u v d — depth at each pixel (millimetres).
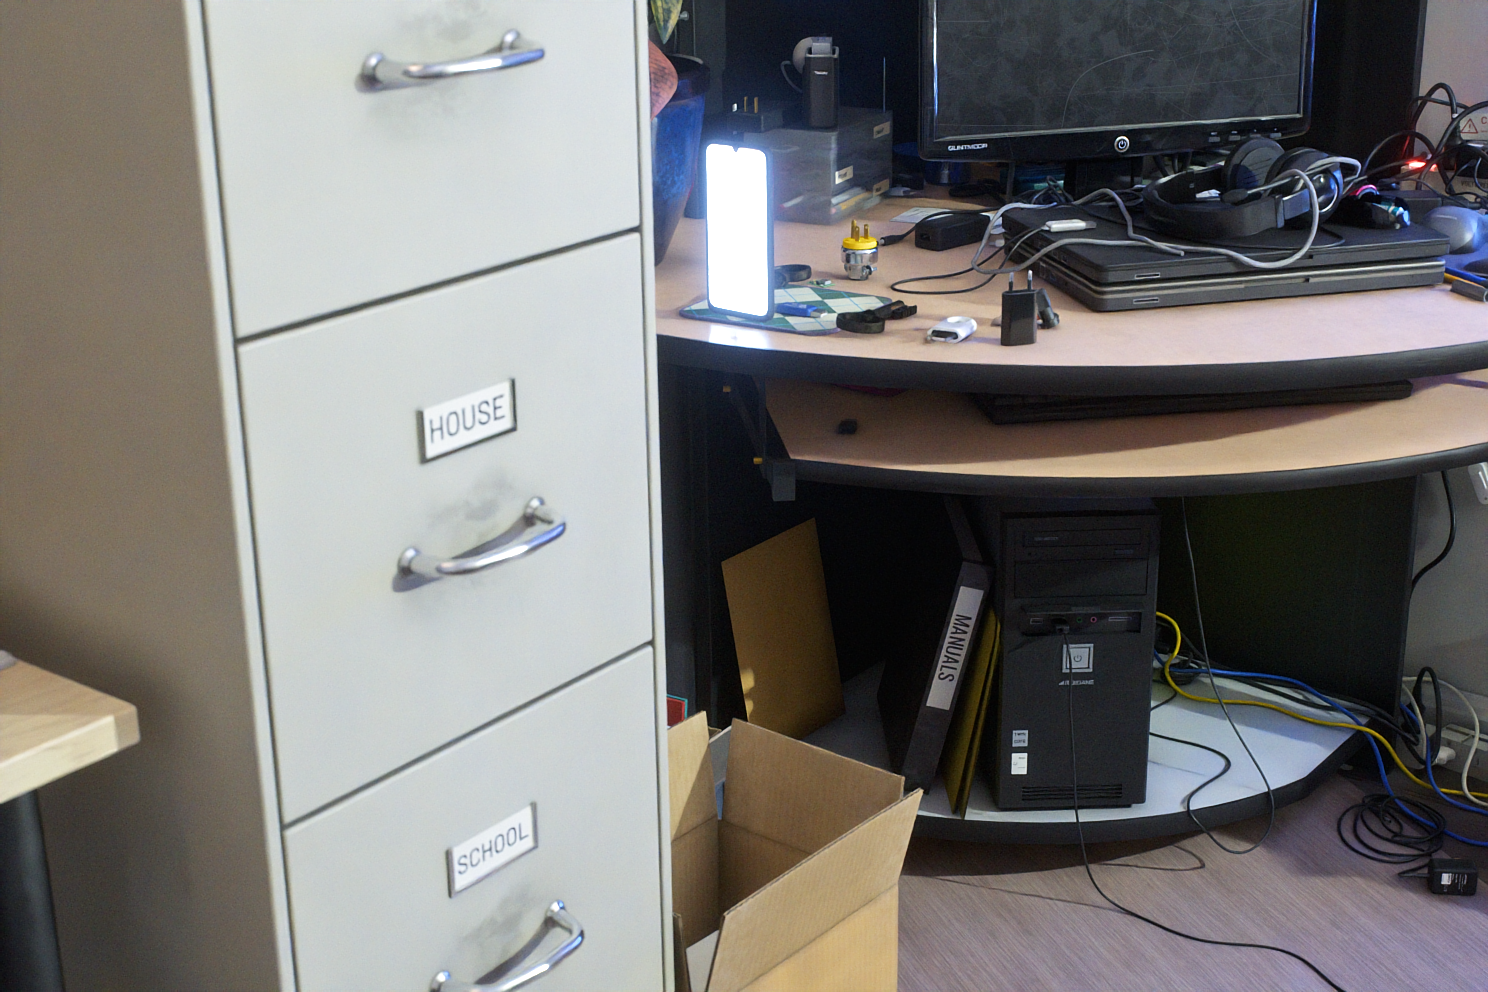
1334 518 2707
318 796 1328
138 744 1358
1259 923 2440
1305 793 2564
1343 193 2197
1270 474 1994
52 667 1395
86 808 1418
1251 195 2234
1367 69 2586
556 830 1524
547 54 1362
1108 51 2410
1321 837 2626
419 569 1343
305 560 1281
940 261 2286
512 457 1410
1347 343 1963
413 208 1296
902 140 2809
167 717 1329
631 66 1429
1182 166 2519
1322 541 2726
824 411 2193
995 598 2455
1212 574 2837
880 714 2744
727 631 2600
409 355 1317
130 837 1394
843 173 2462
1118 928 2435
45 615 1383
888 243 2357
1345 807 2698
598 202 1429
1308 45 2470
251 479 1236
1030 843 2472
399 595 1351
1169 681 2794
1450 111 2622
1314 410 2173
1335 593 2735
